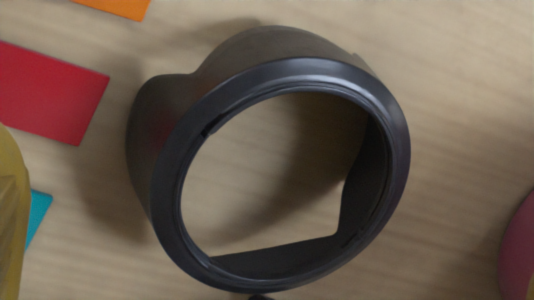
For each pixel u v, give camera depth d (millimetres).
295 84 262
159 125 267
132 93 286
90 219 303
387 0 299
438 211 349
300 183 323
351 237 298
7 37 265
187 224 316
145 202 275
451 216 352
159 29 279
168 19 279
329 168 324
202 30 284
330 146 319
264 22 289
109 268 314
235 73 259
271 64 260
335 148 320
